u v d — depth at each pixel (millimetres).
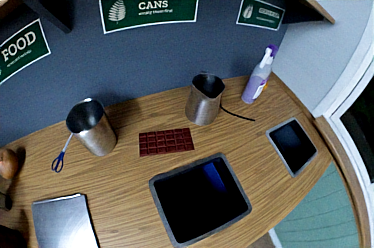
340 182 400
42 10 113
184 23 375
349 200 326
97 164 382
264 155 441
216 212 721
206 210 888
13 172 264
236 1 352
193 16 364
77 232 253
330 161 432
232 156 434
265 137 483
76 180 344
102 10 256
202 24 396
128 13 292
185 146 437
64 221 260
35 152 363
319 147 472
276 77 695
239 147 453
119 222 301
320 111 493
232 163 421
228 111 536
